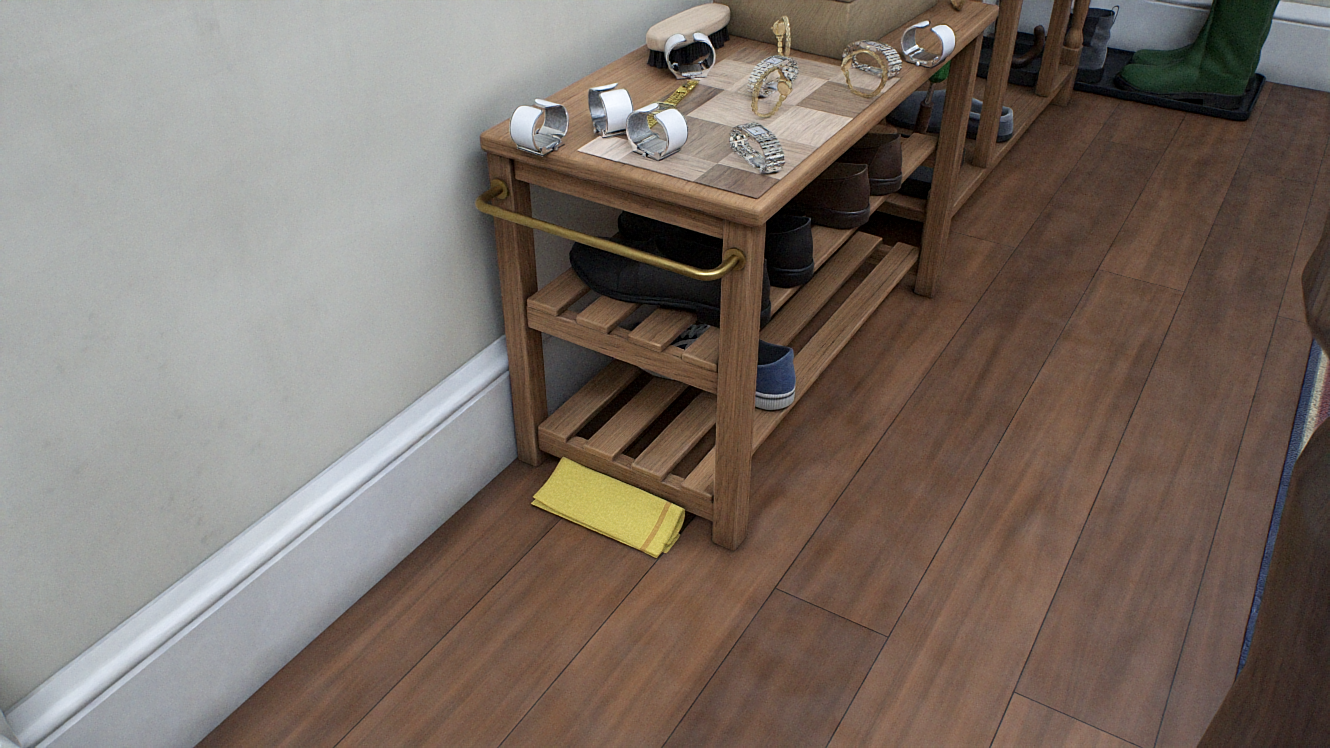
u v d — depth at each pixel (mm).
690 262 1370
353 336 1211
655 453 1443
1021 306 1884
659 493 1429
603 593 1342
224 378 1070
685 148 1208
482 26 1237
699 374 1279
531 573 1369
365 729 1181
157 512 1050
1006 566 1382
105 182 897
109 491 995
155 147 927
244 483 1137
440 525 1437
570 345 1583
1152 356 1762
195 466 1073
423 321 1309
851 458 1552
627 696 1218
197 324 1022
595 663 1255
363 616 1311
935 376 1715
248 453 1129
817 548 1406
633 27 1507
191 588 1107
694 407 1525
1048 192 2240
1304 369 1734
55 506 951
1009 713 1202
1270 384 1701
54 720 996
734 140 1226
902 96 1370
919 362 1746
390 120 1157
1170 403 1661
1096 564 1386
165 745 1126
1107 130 2497
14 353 875
